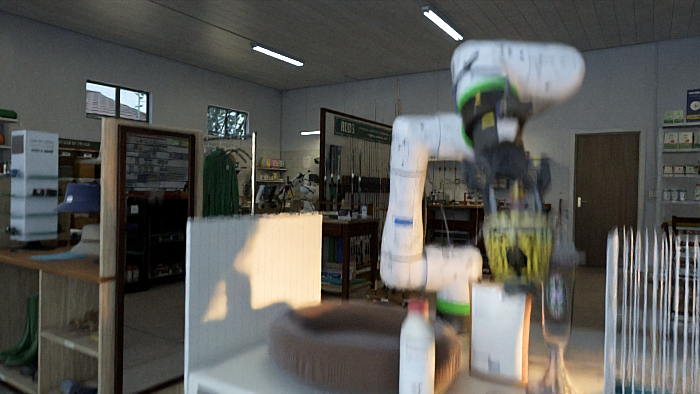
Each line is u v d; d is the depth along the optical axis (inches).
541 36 264.66
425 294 201.50
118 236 79.72
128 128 80.76
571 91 33.11
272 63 332.64
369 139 230.69
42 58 257.75
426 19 241.88
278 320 39.92
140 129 82.66
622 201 282.22
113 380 80.30
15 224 107.85
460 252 54.79
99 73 284.45
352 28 257.46
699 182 258.54
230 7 230.79
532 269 24.74
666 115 220.42
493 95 29.88
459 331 53.50
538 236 24.70
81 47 275.18
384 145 244.76
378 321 44.57
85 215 265.59
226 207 119.71
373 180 232.95
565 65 32.18
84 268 85.99
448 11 230.59
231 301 42.54
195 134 93.63
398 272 53.59
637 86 274.53
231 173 123.22
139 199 83.13
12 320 113.23
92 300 98.92
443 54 302.94
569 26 248.04
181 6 230.71
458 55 33.45
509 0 216.03
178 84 331.96
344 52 302.70
